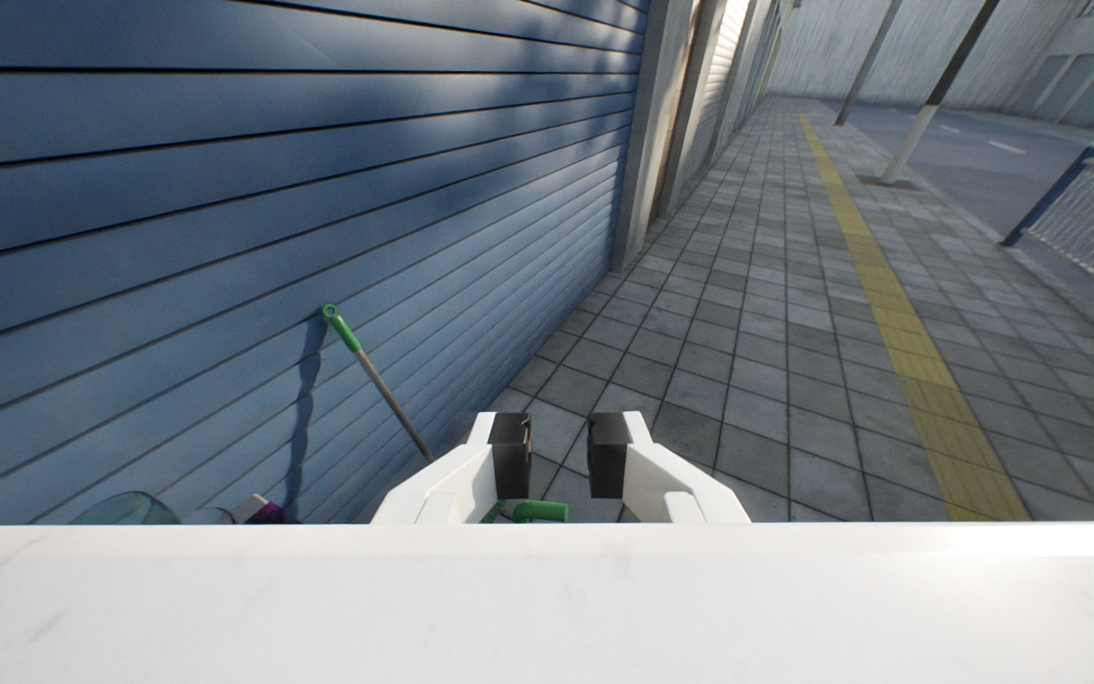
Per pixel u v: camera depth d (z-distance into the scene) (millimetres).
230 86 554
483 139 1100
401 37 768
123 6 444
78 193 457
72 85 430
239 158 591
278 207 664
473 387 1533
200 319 614
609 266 2893
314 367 833
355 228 815
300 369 806
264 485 817
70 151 444
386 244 909
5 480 481
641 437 86
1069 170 3347
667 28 1998
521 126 1249
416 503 65
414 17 782
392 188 866
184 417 637
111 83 455
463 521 80
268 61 585
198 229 573
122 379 550
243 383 707
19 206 422
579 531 51
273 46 583
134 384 563
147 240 526
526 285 1678
